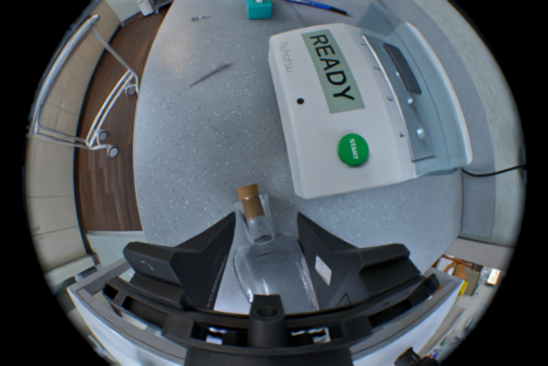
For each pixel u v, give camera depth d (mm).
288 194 142
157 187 129
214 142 138
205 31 144
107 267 214
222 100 141
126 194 919
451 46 99
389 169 86
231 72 143
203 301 58
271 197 140
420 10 109
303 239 104
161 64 135
